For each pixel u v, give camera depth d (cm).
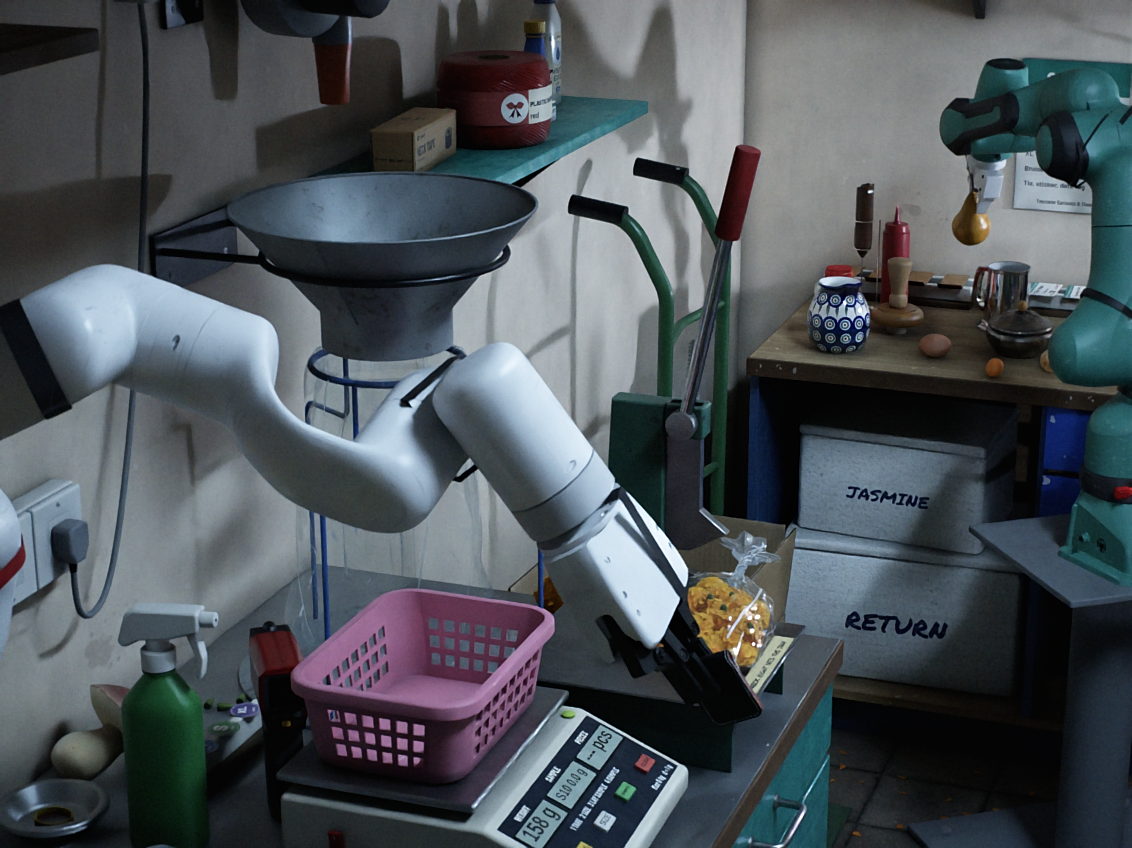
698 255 428.0
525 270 339.8
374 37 279.9
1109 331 330.4
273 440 153.8
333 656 207.6
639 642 157.7
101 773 224.3
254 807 217.3
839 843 376.0
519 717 211.5
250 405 155.2
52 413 155.9
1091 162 334.7
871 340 403.9
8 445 212.7
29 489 216.9
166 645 203.4
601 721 218.2
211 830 212.9
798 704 239.9
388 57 284.5
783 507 425.1
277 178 259.2
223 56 244.0
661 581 159.5
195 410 160.7
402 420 154.7
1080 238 431.3
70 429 222.8
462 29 306.4
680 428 242.8
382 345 229.7
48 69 212.2
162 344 158.6
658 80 392.3
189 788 206.0
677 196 410.7
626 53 374.0
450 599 218.4
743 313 460.8
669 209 406.8
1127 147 335.6
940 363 389.7
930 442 399.2
